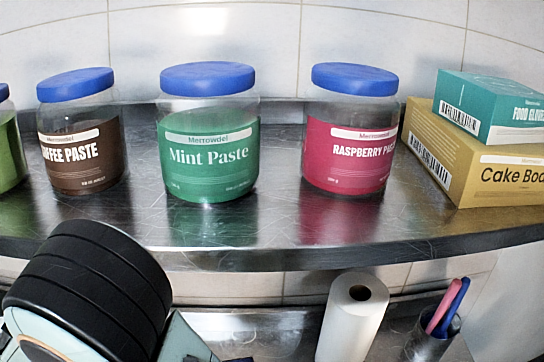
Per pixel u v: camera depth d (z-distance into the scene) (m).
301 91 0.551
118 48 0.491
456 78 0.369
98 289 0.109
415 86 0.558
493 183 0.336
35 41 0.461
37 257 0.113
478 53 0.532
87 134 0.312
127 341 0.107
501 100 0.313
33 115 0.505
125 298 0.115
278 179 0.397
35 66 0.481
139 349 0.111
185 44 0.501
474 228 0.317
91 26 0.467
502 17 0.497
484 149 0.324
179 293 0.741
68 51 0.480
